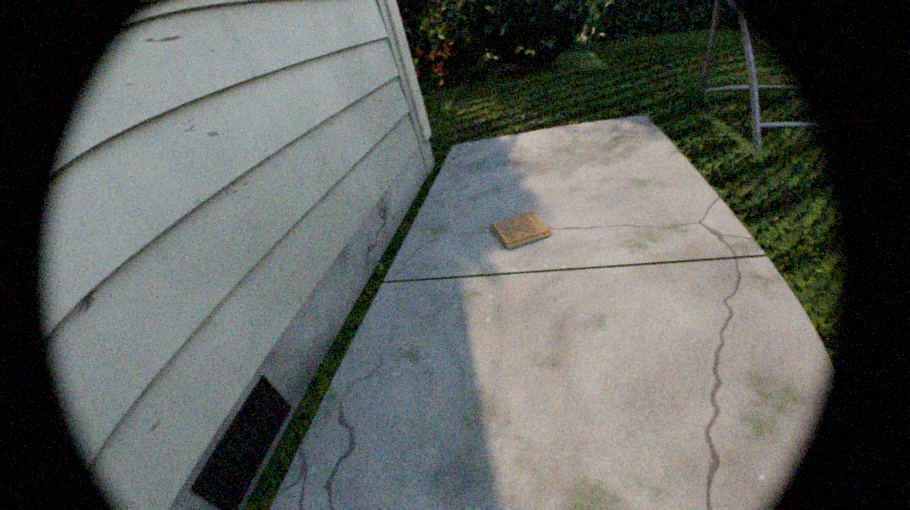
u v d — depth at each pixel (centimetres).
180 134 53.2
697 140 128.1
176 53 51.4
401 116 141.2
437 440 61.6
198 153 56.2
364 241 107.8
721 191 99.6
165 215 50.0
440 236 118.7
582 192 118.3
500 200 128.5
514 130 186.9
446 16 364.6
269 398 67.9
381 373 77.2
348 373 79.6
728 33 328.5
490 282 92.7
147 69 46.6
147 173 47.7
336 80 98.2
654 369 61.3
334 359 84.5
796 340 56.2
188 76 53.6
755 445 45.9
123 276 44.3
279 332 71.8
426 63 273.1
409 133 149.9
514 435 58.8
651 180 113.7
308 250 83.2
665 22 377.2
